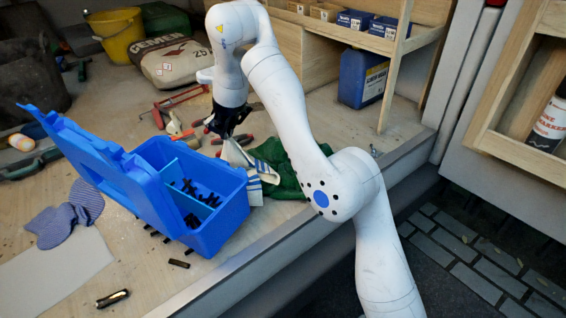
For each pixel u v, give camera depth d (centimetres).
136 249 75.3
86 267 72.2
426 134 103.6
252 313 76.3
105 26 156.7
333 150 100.4
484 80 82.1
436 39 95.7
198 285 66.7
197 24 215.4
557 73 68.3
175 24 196.8
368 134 106.0
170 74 134.3
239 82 55.1
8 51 132.5
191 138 101.9
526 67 71.0
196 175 88.6
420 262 129.5
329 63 132.0
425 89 109.7
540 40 66.8
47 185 96.4
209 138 110.7
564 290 116.5
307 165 41.0
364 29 103.1
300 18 112.7
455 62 89.6
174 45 152.0
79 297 66.5
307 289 82.4
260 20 46.4
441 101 98.7
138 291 66.7
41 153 102.1
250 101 130.3
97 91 148.7
